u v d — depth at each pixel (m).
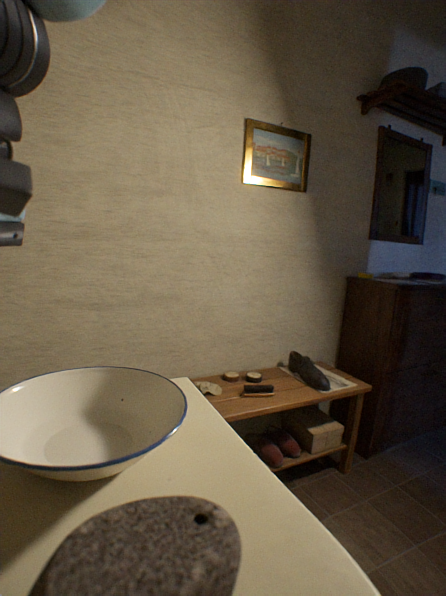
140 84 1.142
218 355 1.479
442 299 1.590
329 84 1.493
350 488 1.412
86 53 1.049
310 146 1.486
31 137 1.025
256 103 1.350
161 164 1.226
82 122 1.084
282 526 0.219
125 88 1.122
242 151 1.360
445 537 1.209
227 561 0.153
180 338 1.382
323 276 1.673
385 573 1.053
